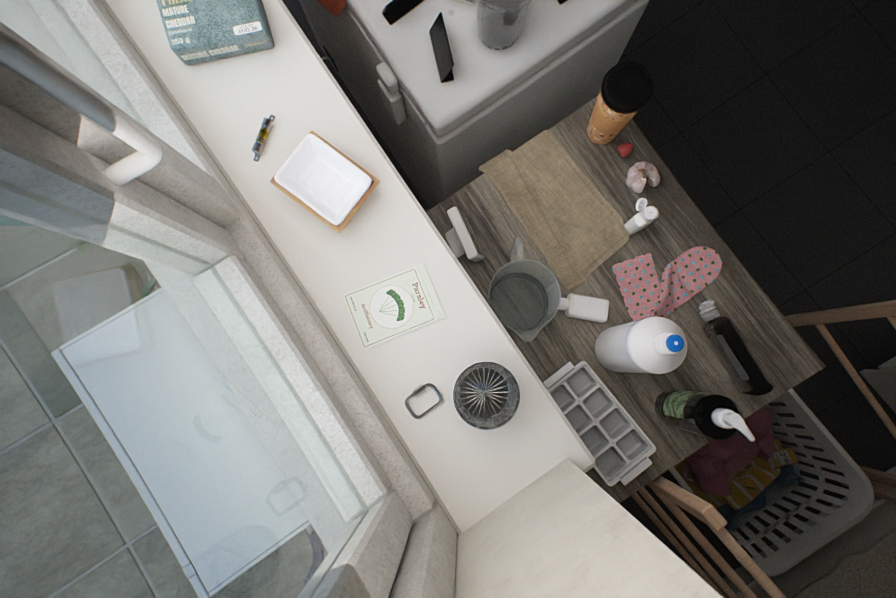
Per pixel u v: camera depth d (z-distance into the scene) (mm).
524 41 1058
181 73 829
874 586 1358
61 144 450
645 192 1024
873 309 1354
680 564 372
